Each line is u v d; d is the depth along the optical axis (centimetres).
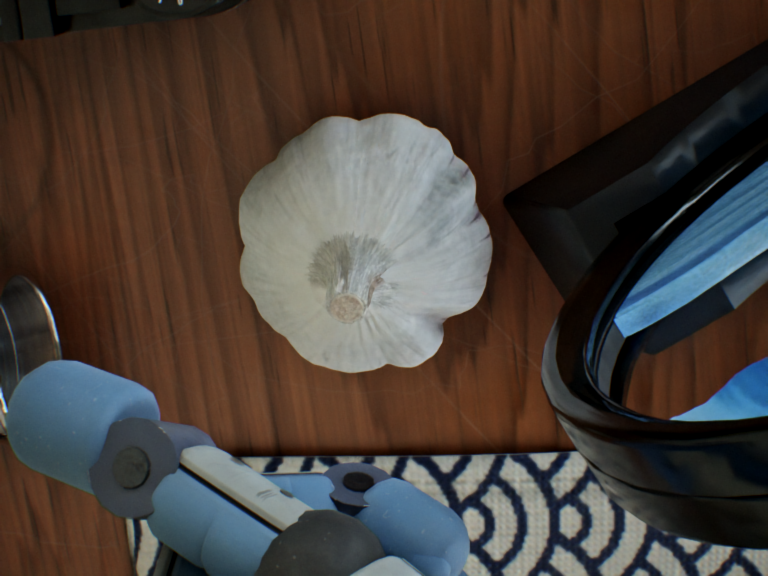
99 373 19.7
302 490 21.2
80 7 25.9
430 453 34.9
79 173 33.5
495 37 31.9
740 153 30.0
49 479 35.8
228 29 32.3
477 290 30.6
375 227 28.9
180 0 25.7
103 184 33.5
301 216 29.2
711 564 34.9
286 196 29.5
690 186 29.7
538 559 35.1
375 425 34.8
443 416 34.6
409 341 30.1
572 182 30.7
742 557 34.8
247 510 18.1
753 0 31.3
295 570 17.5
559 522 34.8
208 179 33.3
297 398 34.7
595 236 29.4
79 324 34.5
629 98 32.1
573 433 21.6
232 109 32.8
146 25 32.3
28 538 36.3
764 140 30.0
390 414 34.7
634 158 29.7
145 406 19.6
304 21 32.1
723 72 31.2
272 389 34.7
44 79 32.9
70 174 33.5
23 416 19.2
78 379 19.4
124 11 26.5
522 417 34.5
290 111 32.7
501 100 32.3
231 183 33.3
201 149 33.1
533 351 34.0
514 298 33.7
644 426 19.3
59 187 33.6
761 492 17.6
